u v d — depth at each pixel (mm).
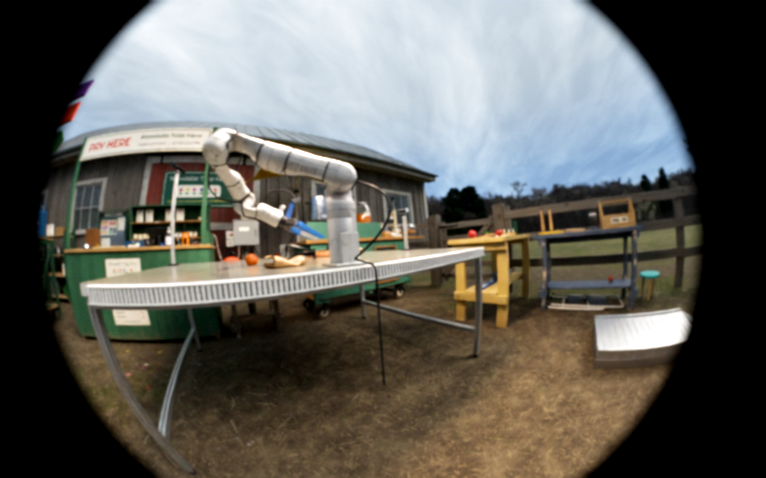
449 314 1944
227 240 2922
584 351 692
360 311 2326
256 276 433
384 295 3035
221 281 368
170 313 1146
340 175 600
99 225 1443
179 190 2720
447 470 322
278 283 436
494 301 1451
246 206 750
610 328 631
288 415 658
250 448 397
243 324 1838
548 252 1800
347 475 342
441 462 368
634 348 323
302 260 717
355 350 1371
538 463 190
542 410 452
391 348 1369
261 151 528
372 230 2495
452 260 848
